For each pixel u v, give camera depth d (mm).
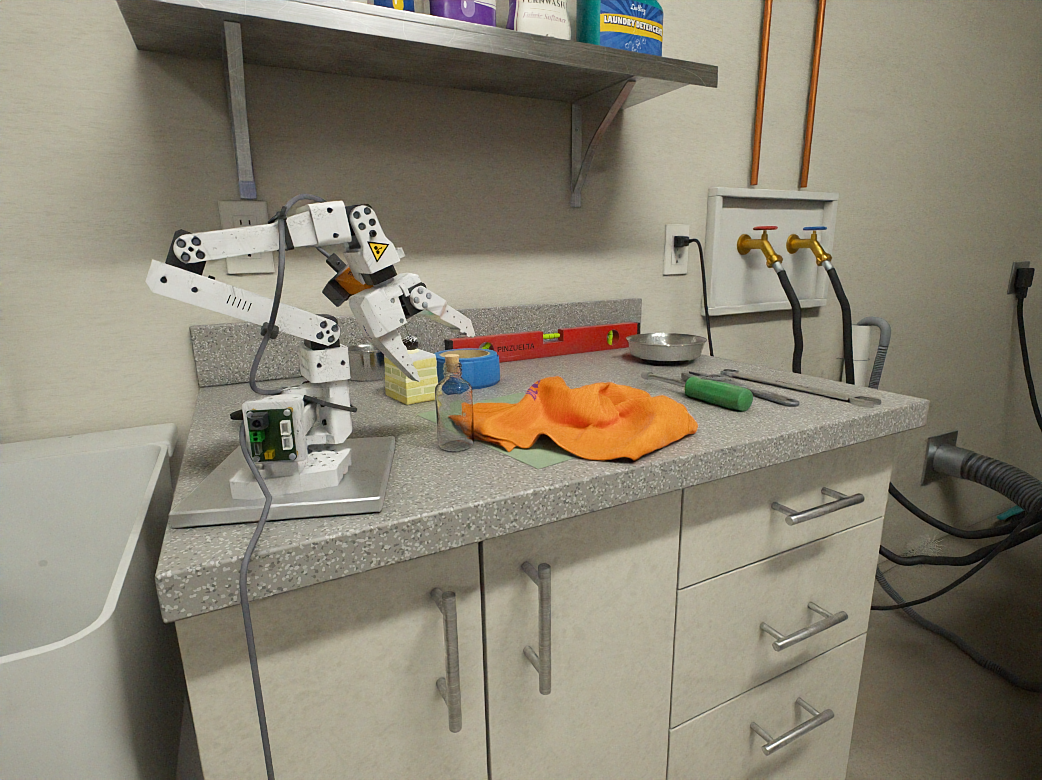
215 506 439
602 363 1049
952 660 1552
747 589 721
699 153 1289
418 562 496
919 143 1642
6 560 749
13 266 789
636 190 1232
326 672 478
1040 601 1802
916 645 1612
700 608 686
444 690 517
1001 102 1785
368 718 506
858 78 1472
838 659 861
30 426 835
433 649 522
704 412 721
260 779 471
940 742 1297
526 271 1151
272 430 436
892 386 1838
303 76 900
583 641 608
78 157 796
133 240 844
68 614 789
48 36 757
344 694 490
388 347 523
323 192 949
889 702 1412
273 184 913
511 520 490
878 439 786
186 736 876
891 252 1689
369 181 978
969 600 1812
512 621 558
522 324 1148
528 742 602
